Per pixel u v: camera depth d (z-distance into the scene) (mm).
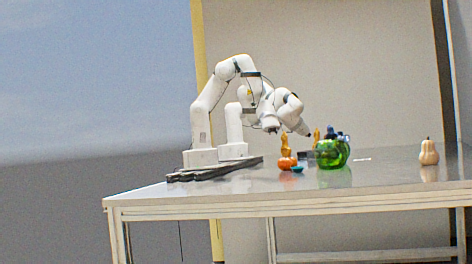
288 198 1527
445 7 3098
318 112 3853
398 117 3667
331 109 3821
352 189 1468
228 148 2730
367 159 2391
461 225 3084
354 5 3736
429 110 3595
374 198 1459
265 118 2272
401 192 1426
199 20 4301
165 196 1677
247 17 4001
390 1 3651
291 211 1536
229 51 4058
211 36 4101
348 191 1472
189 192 1732
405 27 3625
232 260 4113
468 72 2400
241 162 2596
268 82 3967
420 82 3608
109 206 1715
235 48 4042
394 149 2898
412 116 3635
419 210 3640
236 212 1589
